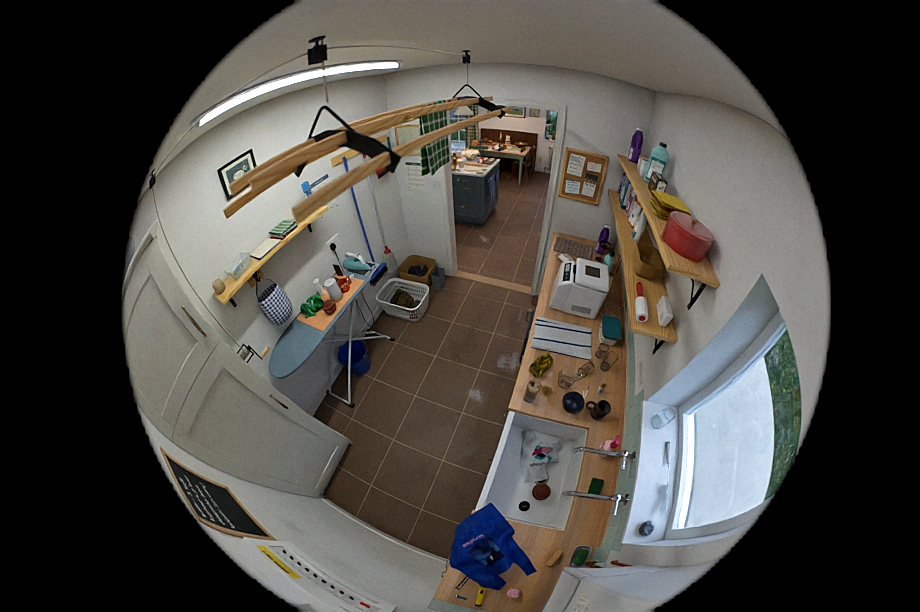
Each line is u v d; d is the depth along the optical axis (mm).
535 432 1399
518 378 1374
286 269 1519
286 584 183
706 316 674
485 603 566
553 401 1275
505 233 3959
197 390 573
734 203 521
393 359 2468
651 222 855
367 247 2373
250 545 237
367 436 1933
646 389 1010
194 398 550
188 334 543
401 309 2635
